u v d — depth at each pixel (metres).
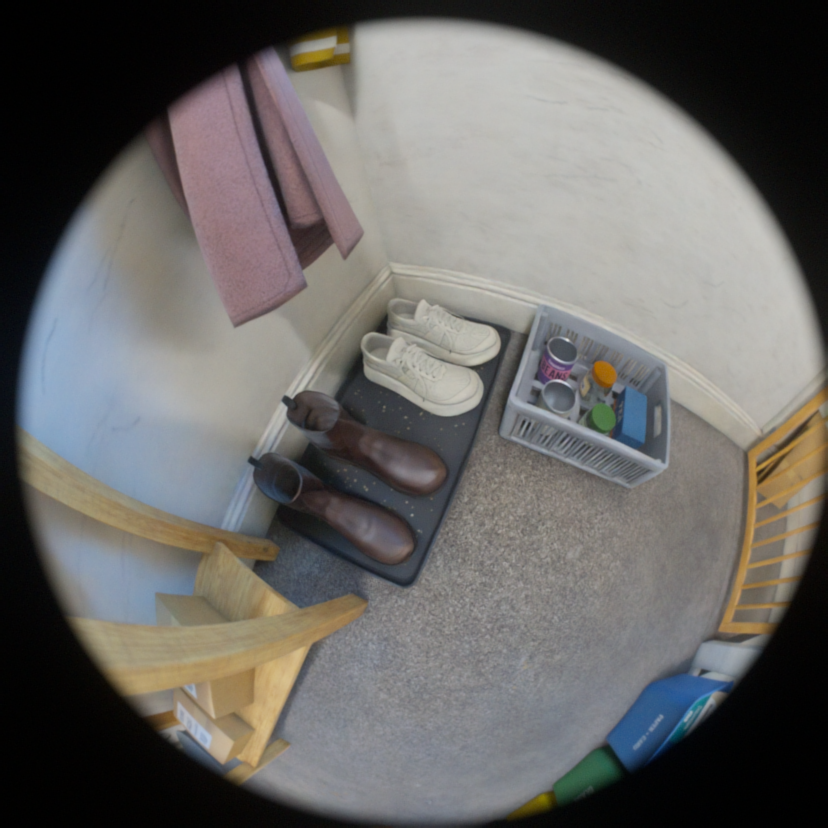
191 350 0.291
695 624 0.269
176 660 0.054
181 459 0.319
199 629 0.112
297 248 0.298
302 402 0.505
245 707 0.182
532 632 0.420
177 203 0.131
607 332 0.513
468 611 0.462
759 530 0.280
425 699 0.364
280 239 0.209
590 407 0.602
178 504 0.318
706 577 0.335
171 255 0.179
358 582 0.508
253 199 0.152
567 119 0.153
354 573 0.517
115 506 0.143
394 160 0.383
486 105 0.190
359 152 0.364
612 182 0.239
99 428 0.143
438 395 0.600
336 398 0.668
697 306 0.327
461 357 0.664
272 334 0.448
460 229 0.524
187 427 0.322
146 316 0.186
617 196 0.262
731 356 0.324
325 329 0.588
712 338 0.349
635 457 0.402
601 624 0.391
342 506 0.485
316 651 0.432
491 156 0.315
